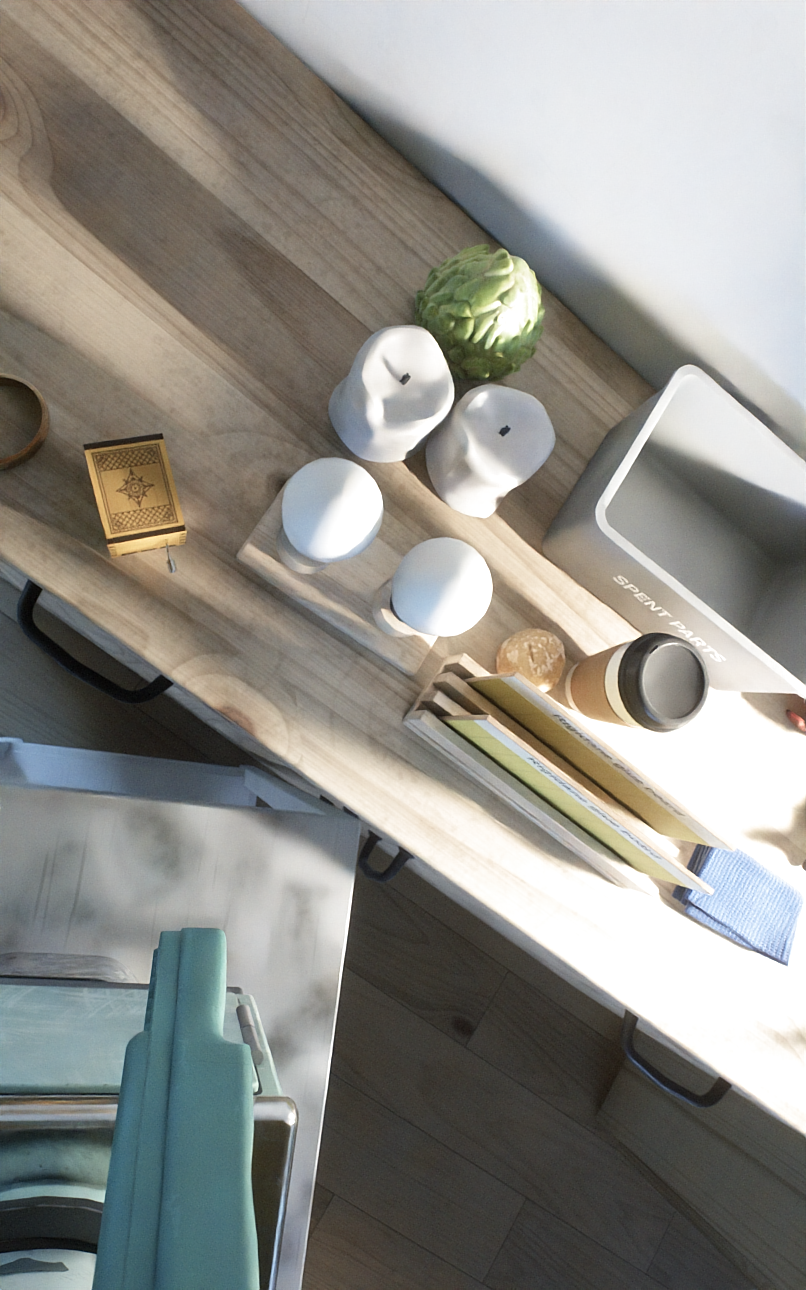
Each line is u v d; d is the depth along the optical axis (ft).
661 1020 1.925
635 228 1.757
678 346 1.965
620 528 2.022
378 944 4.620
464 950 4.774
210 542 1.715
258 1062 1.260
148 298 1.730
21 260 1.658
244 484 1.751
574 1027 4.938
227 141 1.824
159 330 1.730
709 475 2.005
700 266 1.740
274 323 1.812
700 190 1.594
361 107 1.927
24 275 1.656
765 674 1.803
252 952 1.855
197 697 1.680
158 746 4.366
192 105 1.807
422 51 1.702
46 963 1.651
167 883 1.814
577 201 1.787
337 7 1.735
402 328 1.641
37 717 4.196
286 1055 1.854
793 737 2.134
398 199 1.942
